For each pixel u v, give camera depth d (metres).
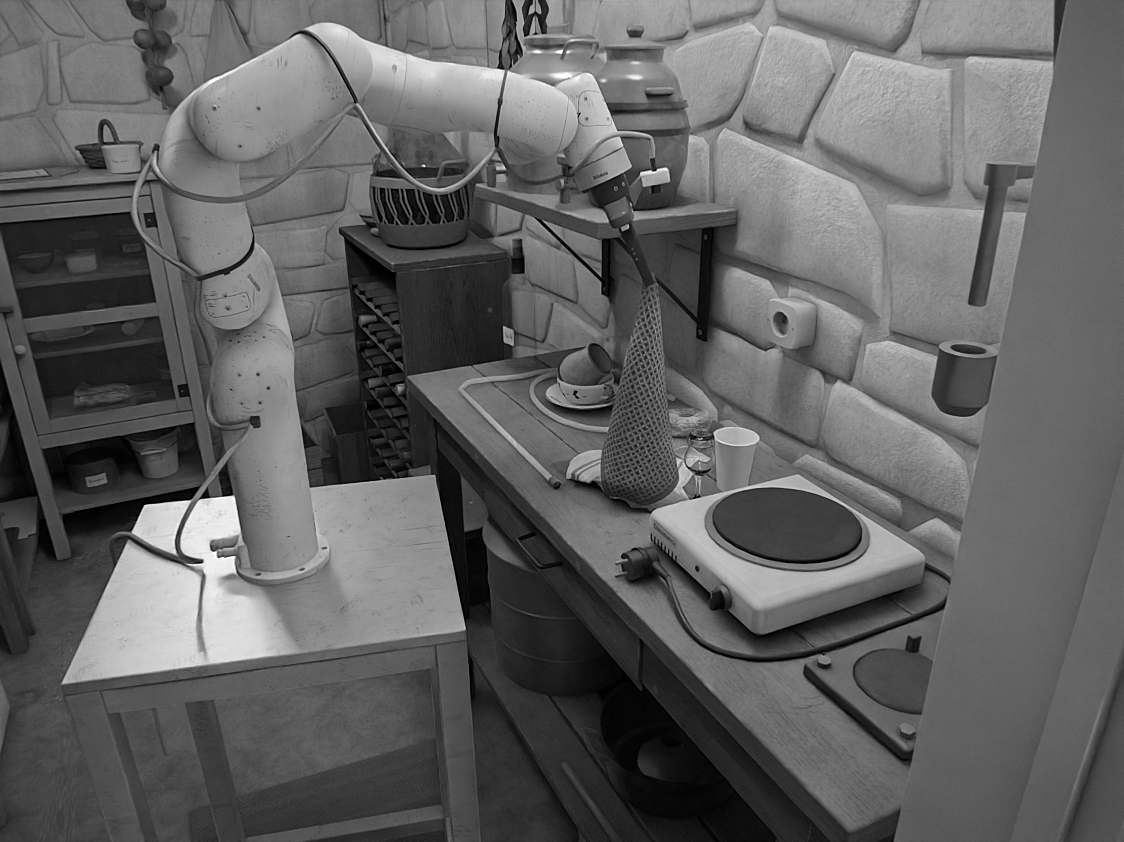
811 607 0.969
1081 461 0.479
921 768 0.640
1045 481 0.502
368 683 2.193
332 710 2.101
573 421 1.577
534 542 1.388
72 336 2.550
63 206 2.409
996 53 0.952
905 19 1.048
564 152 1.095
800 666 0.933
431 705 2.115
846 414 1.274
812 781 0.782
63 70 2.604
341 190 3.107
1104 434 0.464
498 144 1.055
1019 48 0.923
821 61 1.187
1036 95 0.914
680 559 1.081
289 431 1.042
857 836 0.737
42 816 1.799
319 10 2.862
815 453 1.366
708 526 1.086
